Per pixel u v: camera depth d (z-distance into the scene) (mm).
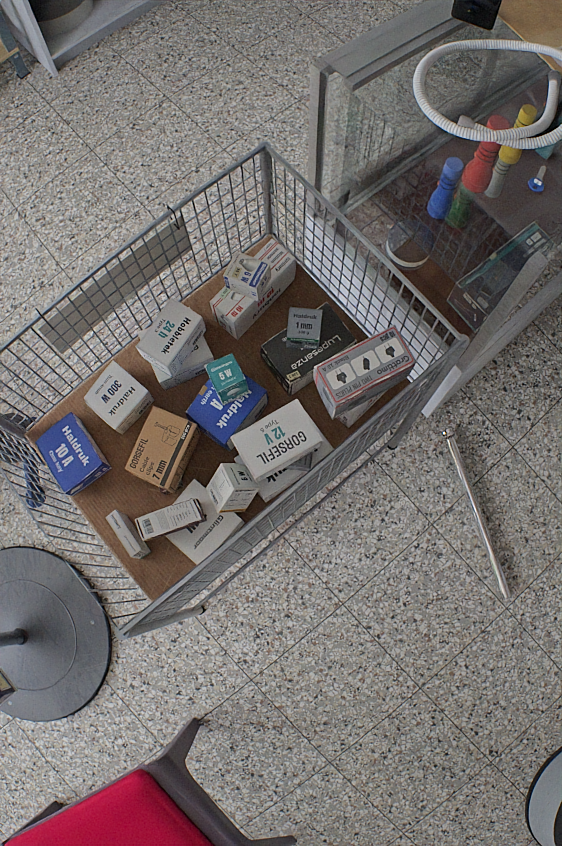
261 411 1270
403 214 1430
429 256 1400
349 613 1677
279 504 945
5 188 1974
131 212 1943
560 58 883
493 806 1540
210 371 1115
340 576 1699
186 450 1166
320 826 1534
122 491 1246
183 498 1184
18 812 1524
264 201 1250
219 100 2044
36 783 1550
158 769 1183
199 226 1156
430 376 1063
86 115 2038
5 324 1861
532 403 1806
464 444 1779
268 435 1122
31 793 1541
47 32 2001
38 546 1712
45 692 1595
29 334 1853
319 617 1674
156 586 1205
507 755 1577
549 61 959
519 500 1743
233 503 1155
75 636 1632
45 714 1584
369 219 1426
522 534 1721
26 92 2073
